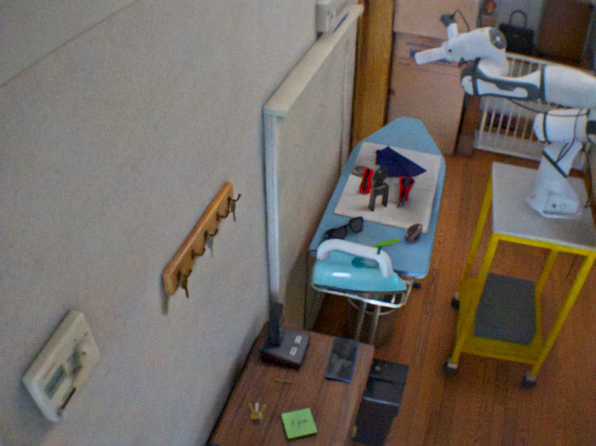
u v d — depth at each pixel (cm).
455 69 337.1
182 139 94.9
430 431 217.5
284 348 154.0
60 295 68.7
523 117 385.8
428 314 267.6
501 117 357.3
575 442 208.5
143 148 82.6
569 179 208.1
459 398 229.7
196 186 104.8
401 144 223.8
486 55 157.2
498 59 156.0
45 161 60.7
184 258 101.9
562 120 165.9
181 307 109.1
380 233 180.8
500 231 183.5
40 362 64.1
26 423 64.3
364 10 345.2
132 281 87.5
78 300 73.1
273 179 146.1
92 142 69.3
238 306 145.9
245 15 109.1
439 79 345.0
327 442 134.7
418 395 231.5
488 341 226.6
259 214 147.8
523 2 390.3
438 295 277.4
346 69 208.4
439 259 297.9
